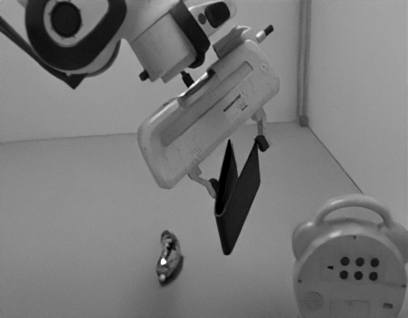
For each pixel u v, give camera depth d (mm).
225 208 545
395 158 950
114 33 499
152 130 525
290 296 797
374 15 1007
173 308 772
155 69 525
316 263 654
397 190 949
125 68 1418
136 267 870
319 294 670
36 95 1394
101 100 1436
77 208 1065
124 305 779
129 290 813
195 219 1021
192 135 551
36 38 479
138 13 505
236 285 823
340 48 1215
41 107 1408
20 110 1399
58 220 1019
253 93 578
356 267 652
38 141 1425
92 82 1413
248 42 573
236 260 888
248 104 576
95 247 928
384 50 970
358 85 1114
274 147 1381
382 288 659
